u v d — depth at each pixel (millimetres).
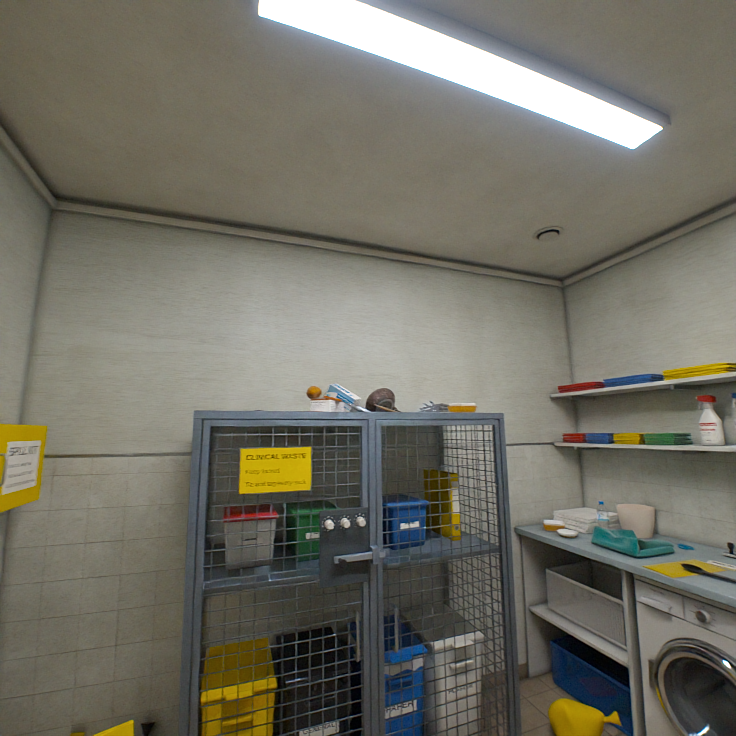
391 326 2329
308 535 1566
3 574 1507
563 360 2781
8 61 1113
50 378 1681
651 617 1636
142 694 1602
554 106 1279
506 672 1589
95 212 1834
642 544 1779
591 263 2629
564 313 2864
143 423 1783
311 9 969
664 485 2132
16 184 1487
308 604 1902
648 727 1605
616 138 1421
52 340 1707
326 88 1254
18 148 1475
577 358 2750
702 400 1860
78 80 1192
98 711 1538
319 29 1021
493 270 2656
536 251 2449
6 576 1510
